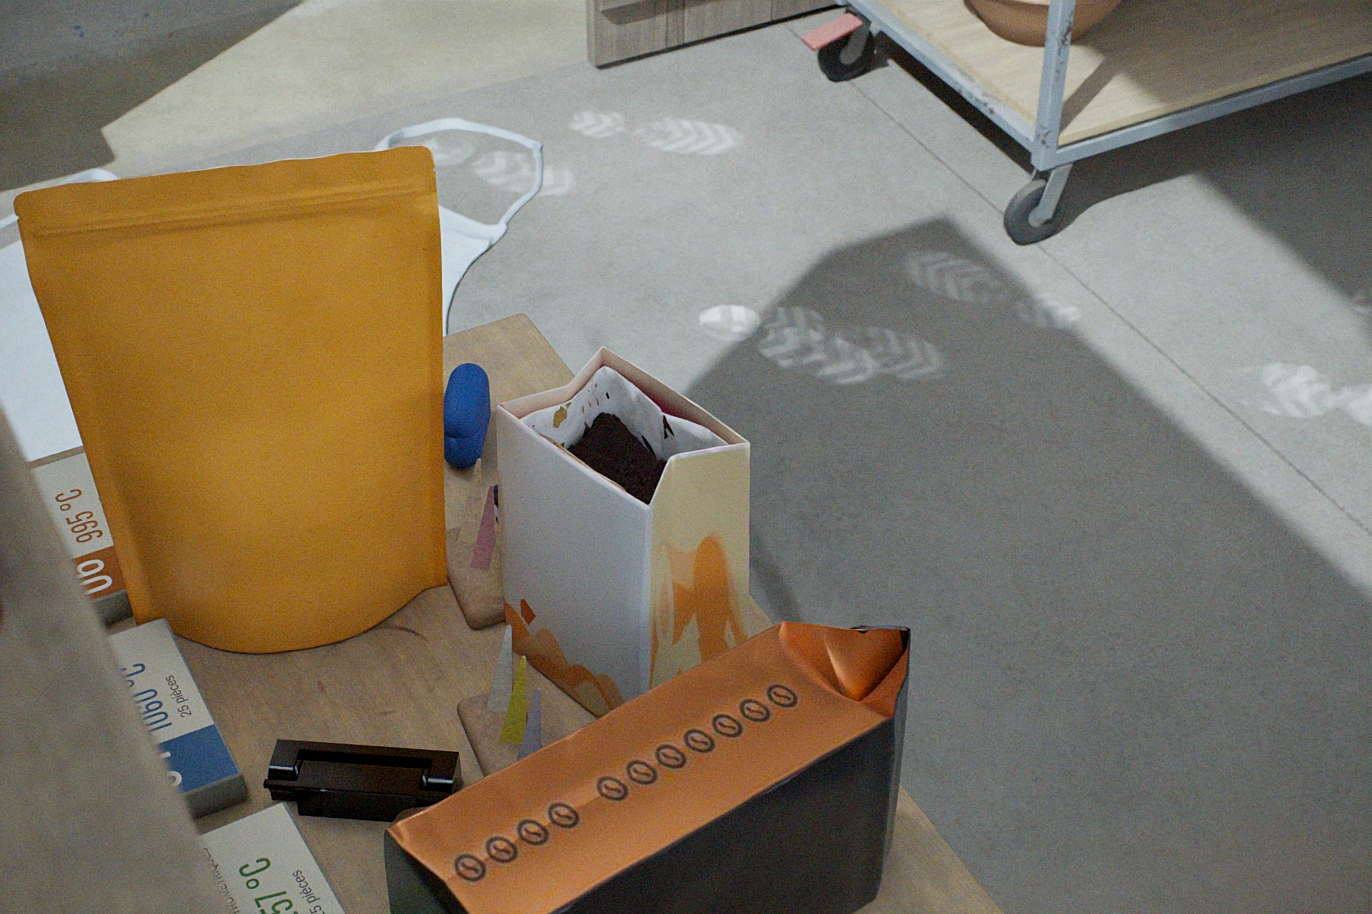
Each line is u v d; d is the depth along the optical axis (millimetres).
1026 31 3140
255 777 1138
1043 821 2284
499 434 1111
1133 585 2563
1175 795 2313
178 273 1076
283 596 1179
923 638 2494
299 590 1179
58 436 2769
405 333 1131
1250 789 2319
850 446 2760
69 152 3290
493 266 3064
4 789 341
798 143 3318
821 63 3421
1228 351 2916
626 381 1138
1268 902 2203
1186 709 2409
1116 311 2985
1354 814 2293
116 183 1041
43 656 364
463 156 3287
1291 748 2365
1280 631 2504
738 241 3114
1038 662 2465
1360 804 2304
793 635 1045
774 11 3576
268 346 1105
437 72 3477
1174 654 2475
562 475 1081
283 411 1126
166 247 1068
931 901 1077
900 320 2968
